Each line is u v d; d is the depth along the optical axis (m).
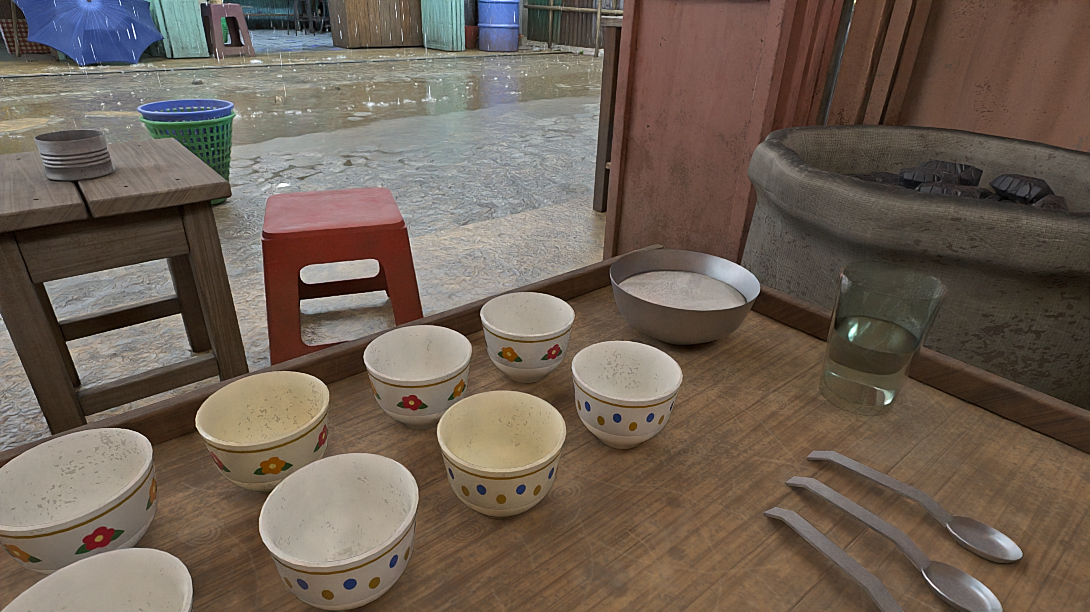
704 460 0.344
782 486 0.327
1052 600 0.268
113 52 4.970
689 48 1.111
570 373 0.420
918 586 0.273
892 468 0.342
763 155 0.692
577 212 1.927
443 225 1.823
